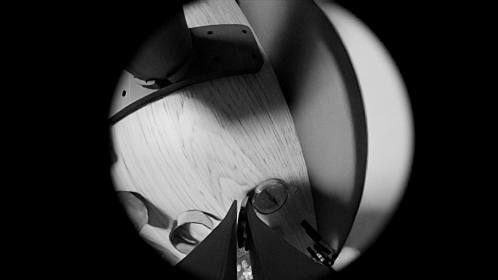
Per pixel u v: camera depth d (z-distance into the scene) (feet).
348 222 0.277
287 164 0.364
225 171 0.277
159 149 0.200
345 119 0.205
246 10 0.265
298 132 0.420
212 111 0.255
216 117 0.260
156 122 0.193
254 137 0.307
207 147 0.255
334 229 0.388
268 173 0.334
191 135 0.236
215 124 0.260
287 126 0.354
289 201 0.385
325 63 0.182
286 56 0.274
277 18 0.199
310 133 0.353
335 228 0.377
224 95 0.264
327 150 0.304
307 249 0.529
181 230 0.216
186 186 0.232
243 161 0.298
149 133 0.185
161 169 0.202
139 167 0.170
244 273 0.178
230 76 0.266
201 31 0.184
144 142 0.178
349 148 0.221
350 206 0.259
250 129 0.301
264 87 0.311
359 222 0.190
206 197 0.256
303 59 0.229
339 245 0.363
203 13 0.192
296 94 0.329
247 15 0.284
